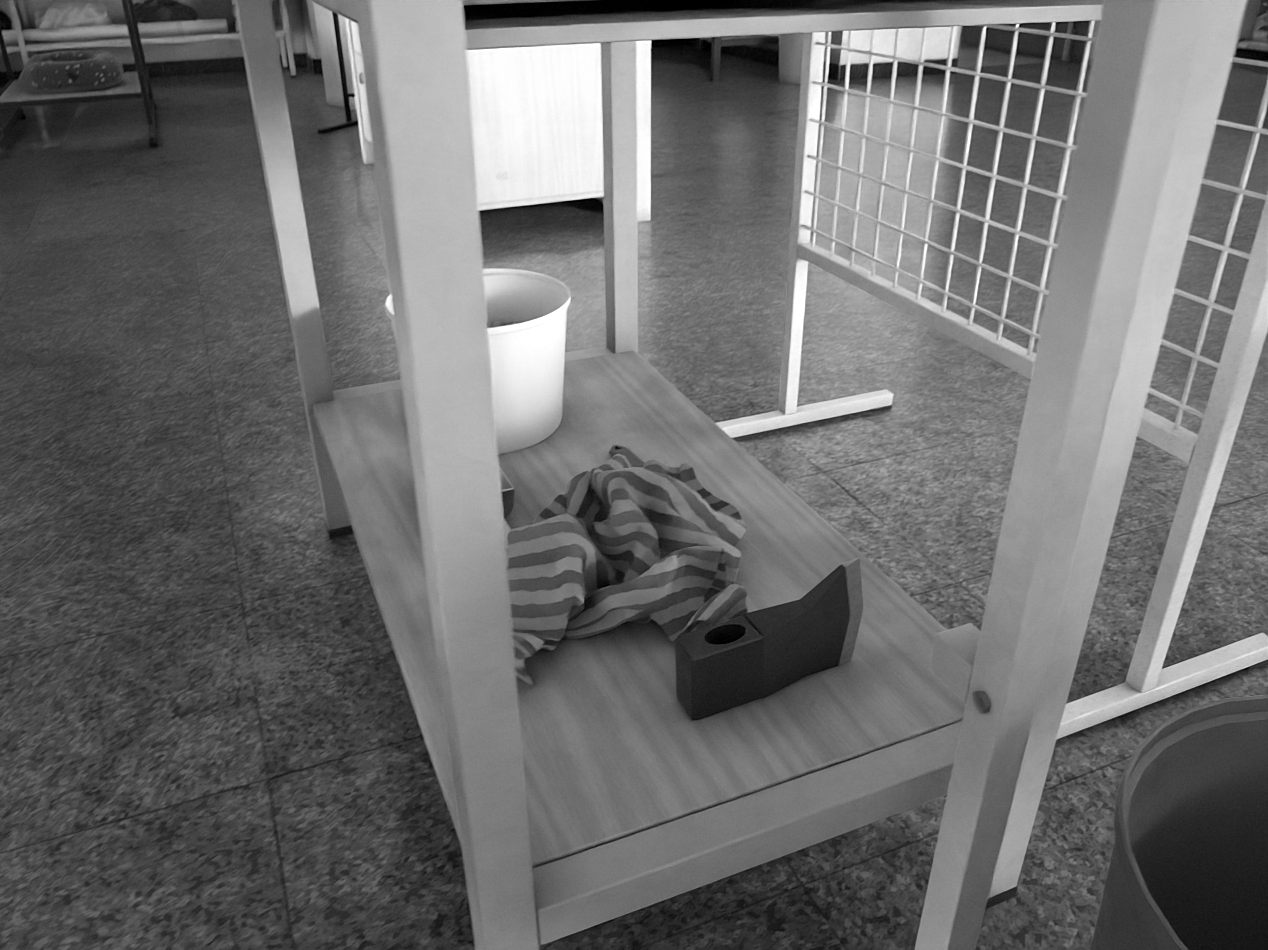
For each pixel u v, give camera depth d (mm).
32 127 4125
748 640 753
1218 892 676
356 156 3537
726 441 1176
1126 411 632
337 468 1123
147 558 1326
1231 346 871
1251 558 1313
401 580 934
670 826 683
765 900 862
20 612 1223
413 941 828
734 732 759
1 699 1086
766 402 1740
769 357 1915
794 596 909
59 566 1310
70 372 1872
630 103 1262
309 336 1234
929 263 2425
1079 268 484
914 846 911
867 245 2557
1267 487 1476
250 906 857
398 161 391
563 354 1171
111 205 2967
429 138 392
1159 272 588
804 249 1480
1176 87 442
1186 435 942
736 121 4090
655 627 871
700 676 748
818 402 1739
